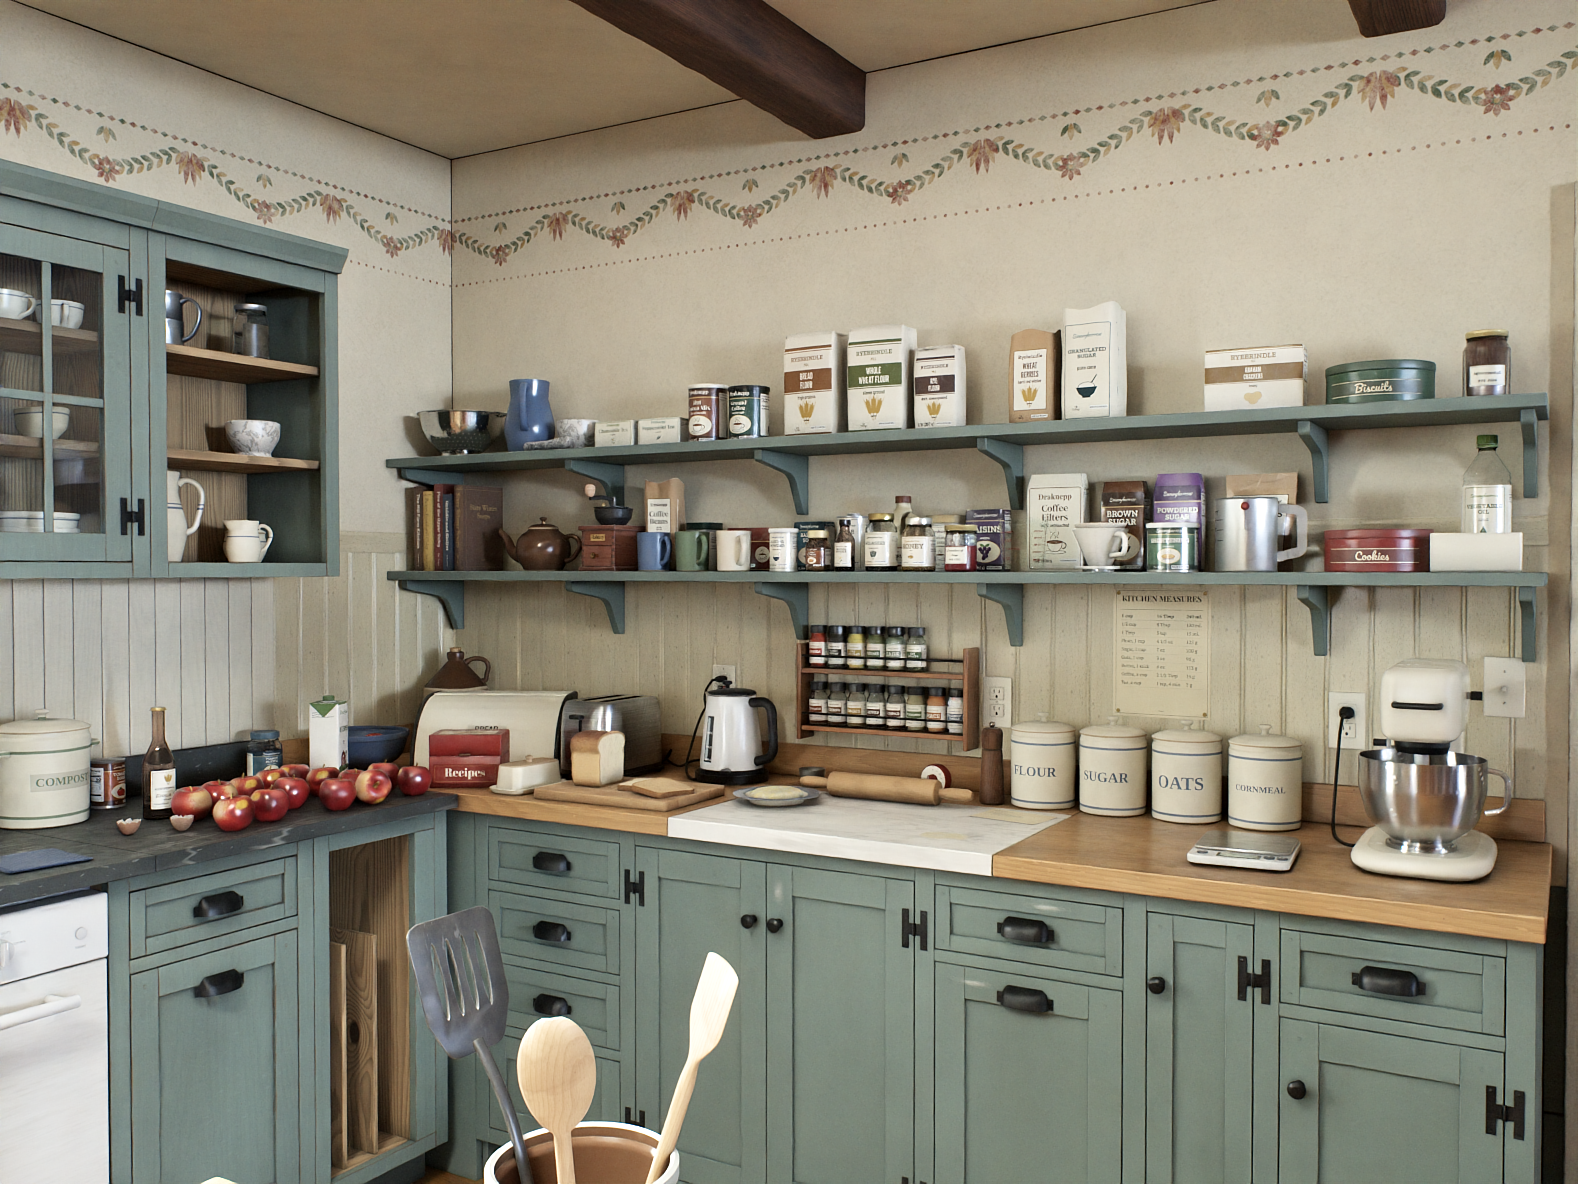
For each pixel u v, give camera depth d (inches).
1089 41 116.54
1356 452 106.26
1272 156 109.09
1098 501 116.85
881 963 102.04
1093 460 117.01
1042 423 108.53
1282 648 109.36
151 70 121.98
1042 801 112.97
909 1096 100.73
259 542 120.94
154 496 108.70
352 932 117.46
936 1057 99.56
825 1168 104.82
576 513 146.09
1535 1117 81.30
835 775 119.41
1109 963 92.82
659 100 135.05
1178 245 112.98
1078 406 111.07
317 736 123.78
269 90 132.23
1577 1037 98.59
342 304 141.15
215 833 103.27
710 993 37.12
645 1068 113.15
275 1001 106.11
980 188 121.86
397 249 147.64
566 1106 32.97
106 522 105.18
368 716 144.61
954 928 98.95
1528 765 100.51
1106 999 92.97
